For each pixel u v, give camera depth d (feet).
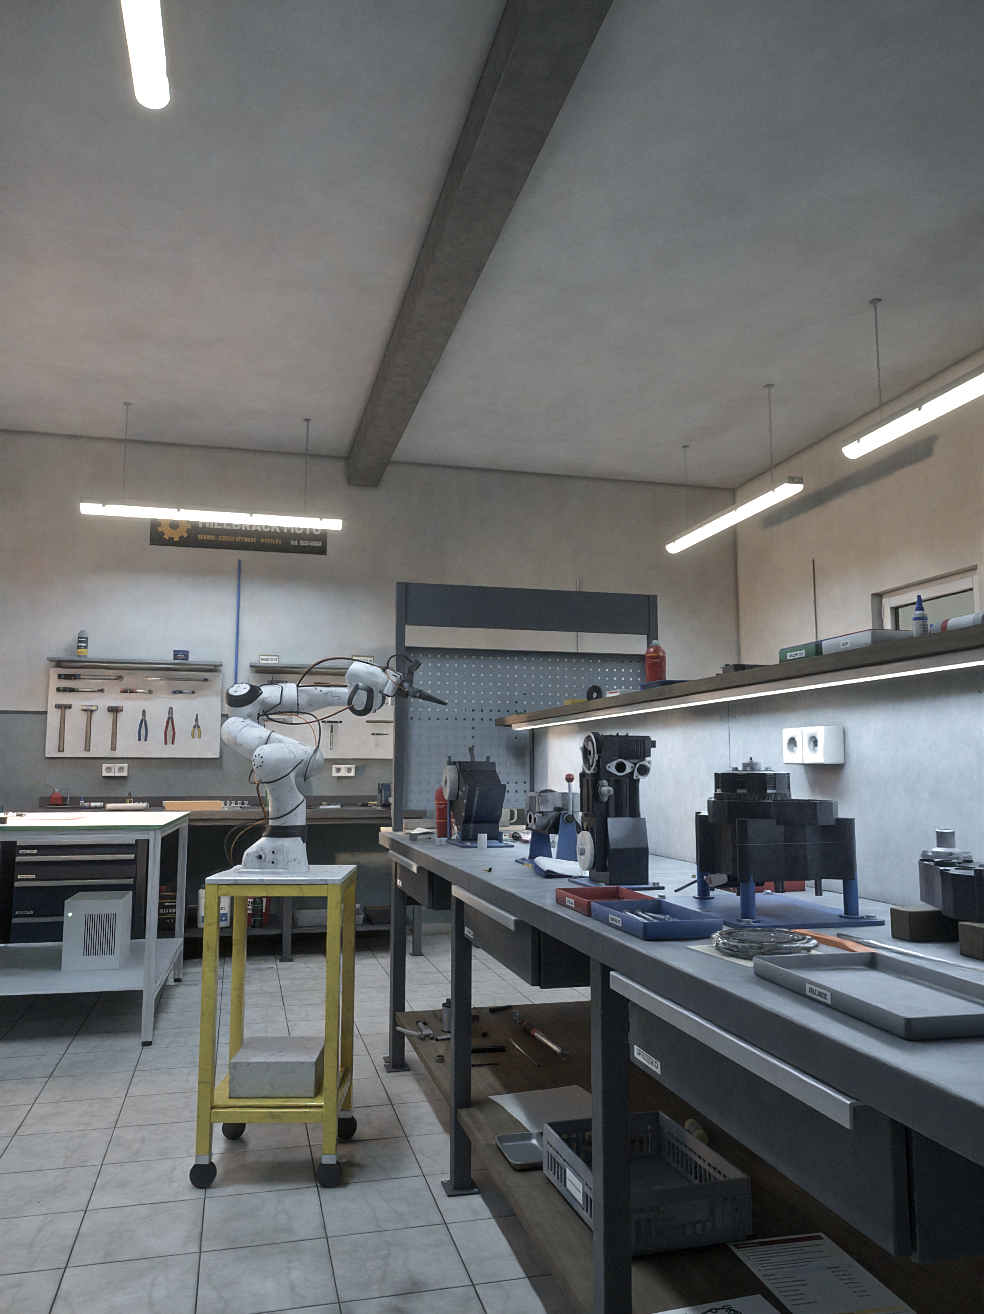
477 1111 8.590
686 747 8.633
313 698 10.572
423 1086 11.458
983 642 4.512
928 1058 2.733
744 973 3.871
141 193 12.367
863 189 12.247
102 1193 8.552
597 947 4.887
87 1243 7.650
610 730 10.424
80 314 15.664
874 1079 2.753
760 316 15.680
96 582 21.125
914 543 18.439
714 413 19.949
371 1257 7.441
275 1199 8.440
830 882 6.476
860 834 6.180
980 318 15.732
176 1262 7.359
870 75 10.238
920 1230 2.788
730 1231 6.196
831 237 13.351
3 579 20.663
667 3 9.282
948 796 5.424
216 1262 7.360
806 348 16.866
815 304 15.272
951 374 17.606
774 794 5.234
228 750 21.405
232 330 16.224
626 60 10.029
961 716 5.346
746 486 24.739
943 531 17.680
